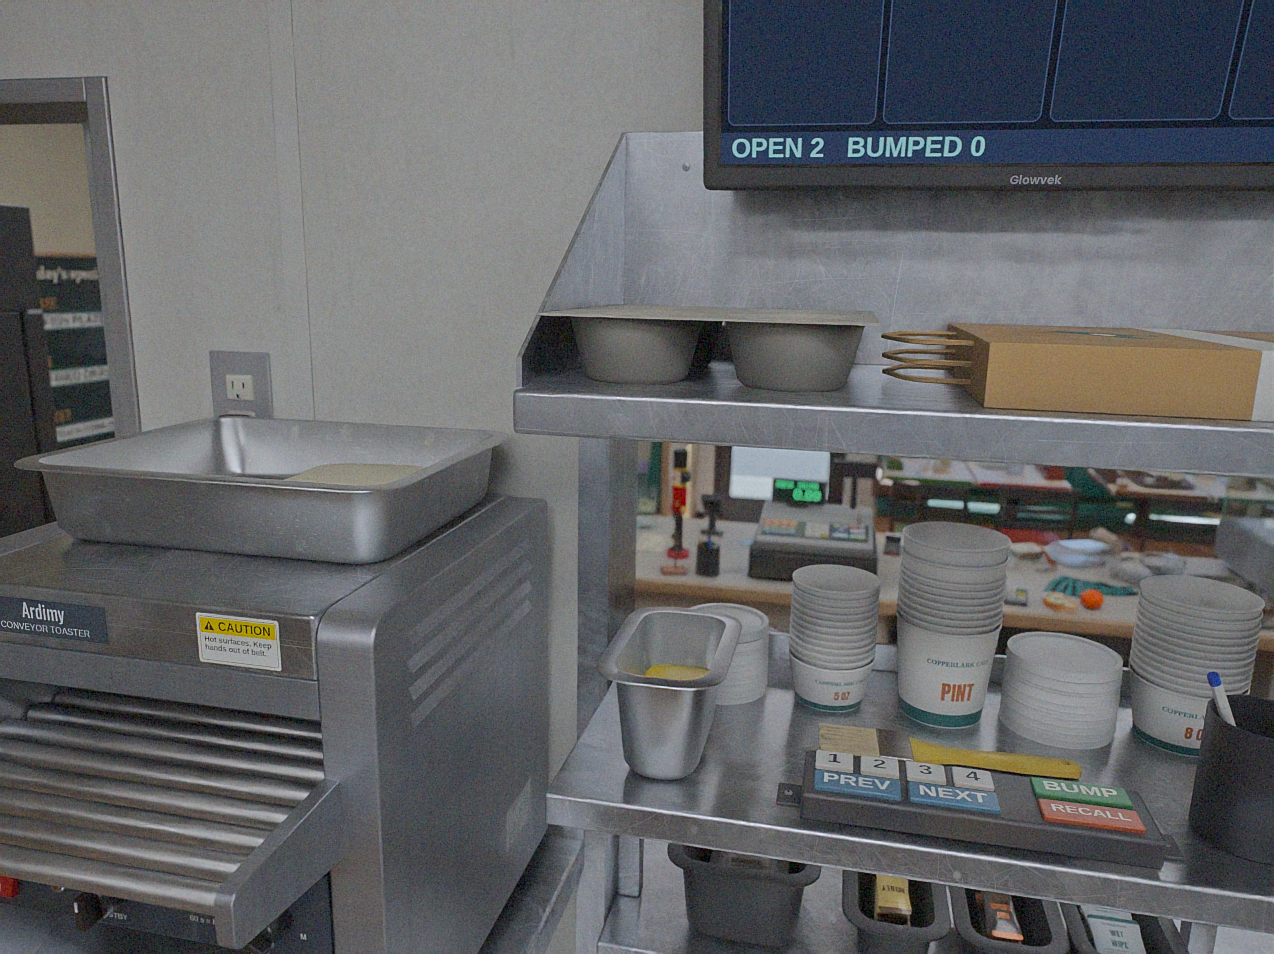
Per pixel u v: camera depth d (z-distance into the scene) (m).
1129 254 0.761
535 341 0.627
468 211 0.879
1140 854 0.662
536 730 0.913
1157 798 0.760
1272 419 0.521
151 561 0.678
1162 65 0.633
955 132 0.678
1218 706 0.689
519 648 0.846
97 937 0.746
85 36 0.928
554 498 0.920
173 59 0.912
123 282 0.973
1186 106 0.640
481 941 0.800
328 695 0.589
